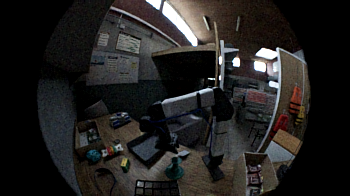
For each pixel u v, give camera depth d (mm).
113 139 480
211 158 290
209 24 3150
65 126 161
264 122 2091
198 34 4513
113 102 1398
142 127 316
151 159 368
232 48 1039
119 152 380
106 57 1088
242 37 3149
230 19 2180
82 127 391
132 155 390
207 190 187
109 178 178
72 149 145
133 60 1632
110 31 959
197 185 226
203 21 3018
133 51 1567
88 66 297
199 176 281
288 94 433
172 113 282
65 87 236
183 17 2960
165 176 286
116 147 370
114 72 1313
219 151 280
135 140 496
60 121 118
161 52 1863
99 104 868
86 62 217
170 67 2926
